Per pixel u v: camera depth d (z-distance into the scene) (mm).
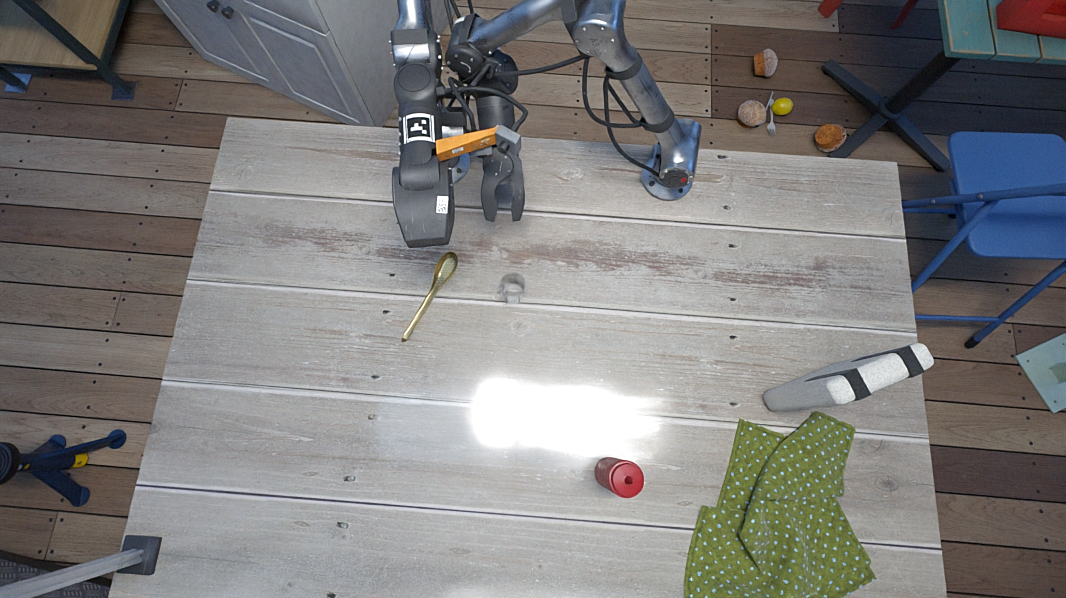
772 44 2062
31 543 1603
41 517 1622
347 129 1144
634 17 2094
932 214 1880
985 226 1368
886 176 1117
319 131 1143
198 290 1052
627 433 982
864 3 2112
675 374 1010
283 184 1111
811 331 1032
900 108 1874
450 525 942
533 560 927
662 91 2007
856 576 917
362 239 1079
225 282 1056
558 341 1026
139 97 1998
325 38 1476
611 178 1115
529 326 1034
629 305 1045
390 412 992
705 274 1061
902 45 2062
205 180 1911
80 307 1791
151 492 955
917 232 1863
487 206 941
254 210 1096
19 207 1884
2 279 1816
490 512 947
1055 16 1201
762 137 1958
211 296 1049
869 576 917
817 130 1910
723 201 1102
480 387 1004
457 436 981
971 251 1362
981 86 2014
